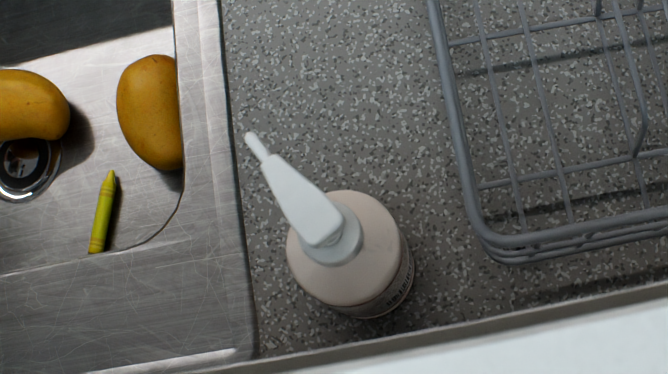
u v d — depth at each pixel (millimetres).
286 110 553
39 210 715
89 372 507
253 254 528
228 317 516
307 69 561
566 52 560
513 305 517
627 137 520
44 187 719
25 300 520
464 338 314
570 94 552
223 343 512
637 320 256
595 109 549
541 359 254
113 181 711
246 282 520
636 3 543
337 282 422
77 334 514
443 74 423
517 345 255
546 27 543
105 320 516
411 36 565
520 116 549
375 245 426
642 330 255
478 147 544
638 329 255
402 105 552
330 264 401
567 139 544
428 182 538
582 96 551
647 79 554
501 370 253
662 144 542
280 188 372
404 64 560
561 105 550
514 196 535
